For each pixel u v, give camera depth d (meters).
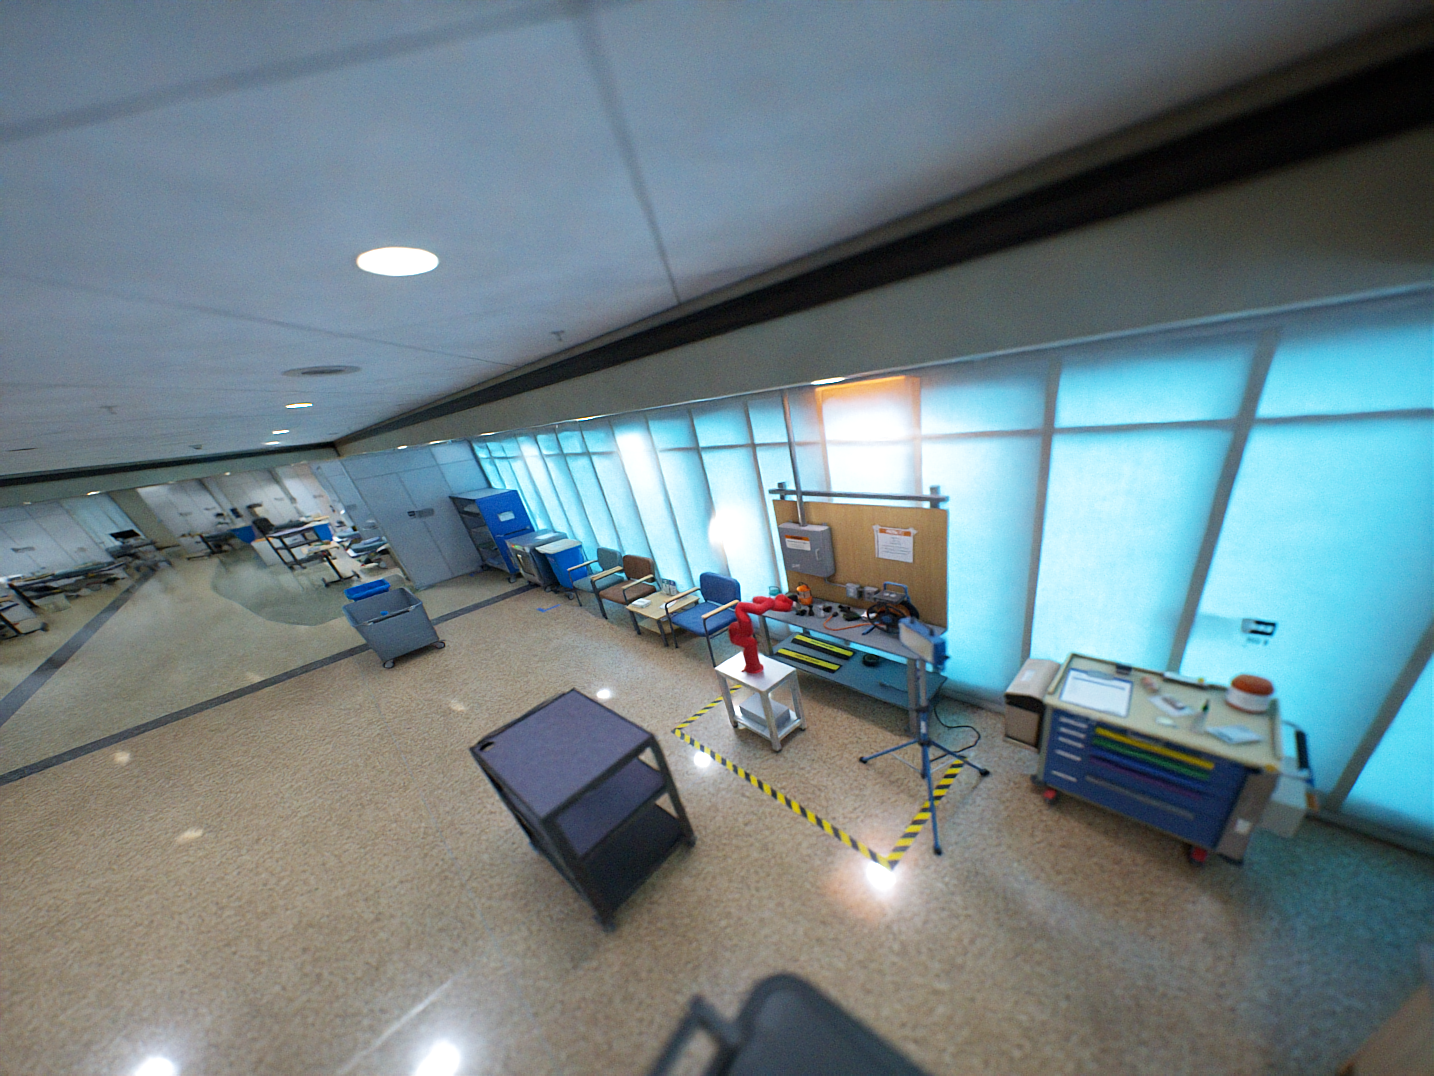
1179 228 1.075
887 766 2.720
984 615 2.754
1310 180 0.934
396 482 6.946
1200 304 1.108
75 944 2.371
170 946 2.289
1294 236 0.977
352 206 0.888
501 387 3.800
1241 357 1.620
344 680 4.749
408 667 4.824
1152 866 2.004
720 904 2.108
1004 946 1.806
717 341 2.140
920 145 0.980
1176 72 0.848
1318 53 0.855
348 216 0.923
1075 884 1.980
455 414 5.007
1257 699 1.816
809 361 1.872
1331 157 0.907
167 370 1.963
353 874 2.534
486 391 4.018
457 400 4.596
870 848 2.260
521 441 6.113
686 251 1.431
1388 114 0.832
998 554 2.525
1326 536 1.683
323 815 2.986
